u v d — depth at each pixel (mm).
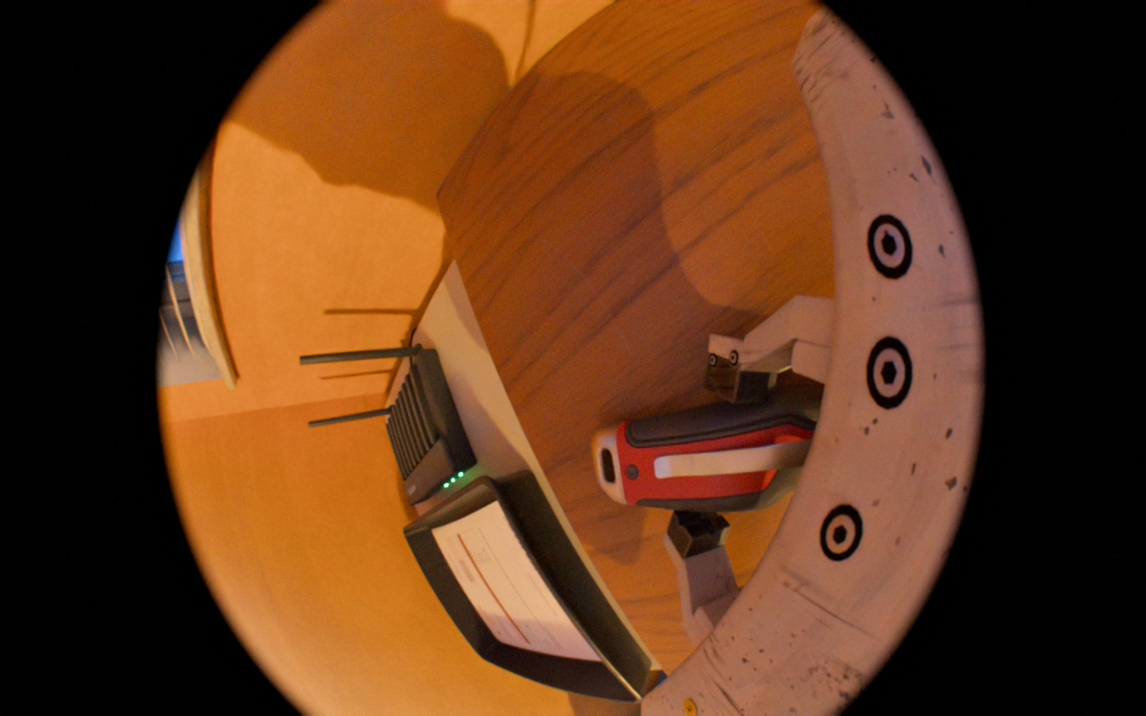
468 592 321
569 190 114
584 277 113
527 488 200
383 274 266
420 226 249
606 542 115
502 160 138
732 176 74
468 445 260
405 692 155
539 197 124
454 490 298
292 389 268
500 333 143
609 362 110
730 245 79
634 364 104
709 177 79
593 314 112
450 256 317
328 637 132
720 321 85
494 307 144
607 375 110
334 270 206
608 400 111
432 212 244
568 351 120
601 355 111
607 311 108
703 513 80
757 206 71
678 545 74
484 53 117
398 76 95
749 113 62
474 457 258
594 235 109
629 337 104
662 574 99
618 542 111
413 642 241
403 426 296
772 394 63
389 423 331
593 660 198
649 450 82
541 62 117
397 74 93
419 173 193
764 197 68
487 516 254
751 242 75
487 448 250
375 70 77
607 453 99
